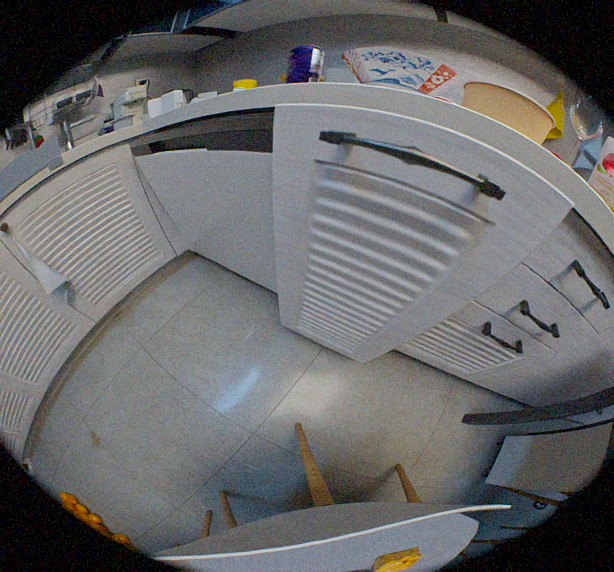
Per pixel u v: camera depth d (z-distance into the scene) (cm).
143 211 55.2
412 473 39.8
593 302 13.2
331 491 35.9
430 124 9.6
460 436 49.0
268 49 23.8
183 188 39.6
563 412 15.3
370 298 33.2
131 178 41.8
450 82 9.5
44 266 24.3
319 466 43.5
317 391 62.8
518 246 13.2
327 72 22.4
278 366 67.6
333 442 50.3
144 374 56.0
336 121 13.0
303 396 61.2
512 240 13.3
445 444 47.4
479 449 42.6
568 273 15.8
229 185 31.6
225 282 89.4
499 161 8.8
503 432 45.9
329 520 6.5
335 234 26.2
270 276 63.2
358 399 61.6
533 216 10.2
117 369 53.8
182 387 56.5
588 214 7.6
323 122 13.5
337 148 15.6
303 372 67.0
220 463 39.8
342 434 52.5
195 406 52.9
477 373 50.5
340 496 34.2
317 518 7.1
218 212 42.7
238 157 24.1
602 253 8.6
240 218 40.6
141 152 30.8
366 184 18.1
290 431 52.1
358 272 29.9
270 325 78.0
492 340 37.2
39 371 24.1
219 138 21.3
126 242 55.8
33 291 23.3
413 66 8.1
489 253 16.0
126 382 51.5
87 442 24.5
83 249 39.7
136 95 20.9
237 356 68.1
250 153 22.6
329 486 37.6
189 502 22.9
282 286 44.8
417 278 24.5
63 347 38.6
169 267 88.6
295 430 52.5
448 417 55.7
